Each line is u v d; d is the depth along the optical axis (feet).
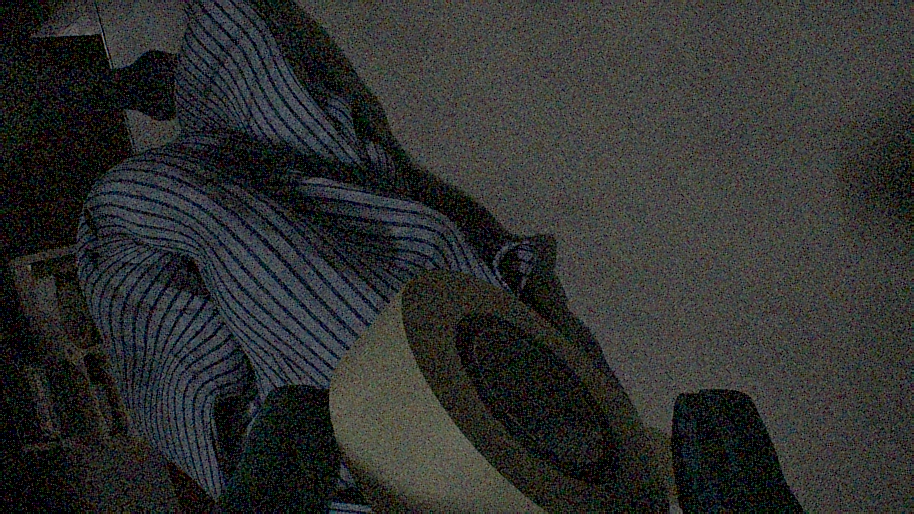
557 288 1.360
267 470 0.390
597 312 1.320
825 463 1.131
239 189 1.291
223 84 1.585
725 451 0.391
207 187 1.283
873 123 1.007
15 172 3.569
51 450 9.302
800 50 1.044
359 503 1.272
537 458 0.395
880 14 0.979
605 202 1.270
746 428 0.404
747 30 1.081
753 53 1.082
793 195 1.086
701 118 1.145
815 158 1.059
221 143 1.568
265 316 1.257
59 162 3.718
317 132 1.457
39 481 9.653
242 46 1.549
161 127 2.026
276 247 1.251
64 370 4.788
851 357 1.080
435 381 0.386
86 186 3.790
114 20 2.065
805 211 1.080
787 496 0.362
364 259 1.286
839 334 1.084
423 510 0.380
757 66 1.082
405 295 0.431
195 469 1.361
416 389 0.384
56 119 1.776
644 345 1.277
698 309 1.206
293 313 1.240
